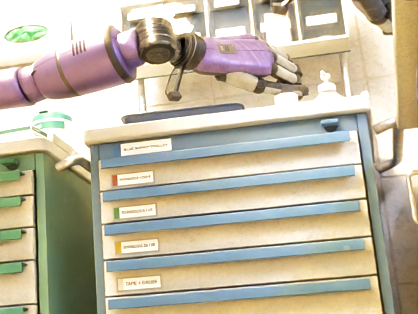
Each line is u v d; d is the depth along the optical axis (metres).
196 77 2.707
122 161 2.083
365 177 1.994
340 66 2.529
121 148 2.148
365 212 1.954
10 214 2.165
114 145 2.154
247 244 1.995
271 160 2.036
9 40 2.813
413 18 1.409
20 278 2.113
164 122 2.115
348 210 1.930
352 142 2.004
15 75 2.128
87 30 2.842
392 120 2.058
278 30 2.502
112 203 2.096
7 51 2.790
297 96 2.118
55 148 2.253
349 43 2.469
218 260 1.966
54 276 2.157
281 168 2.025
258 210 1.976
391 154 2.500
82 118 2.762
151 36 2.026
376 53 2.591
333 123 2.015
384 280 1.923
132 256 2.049
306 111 2.042
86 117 2.759
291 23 2.577
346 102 2.026
